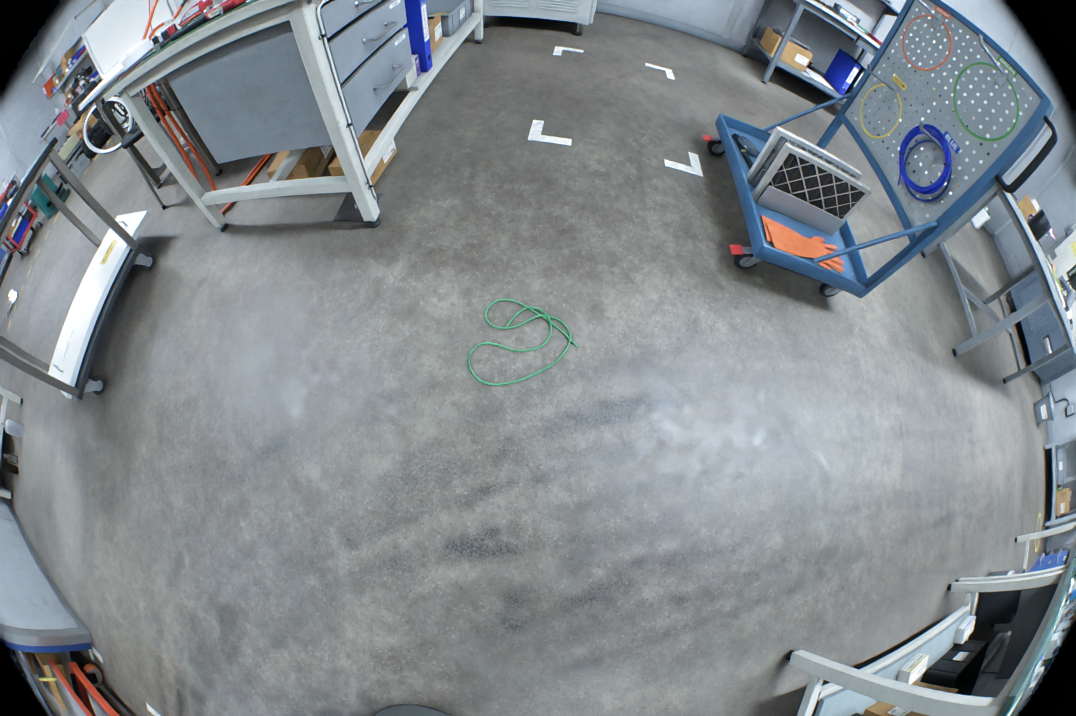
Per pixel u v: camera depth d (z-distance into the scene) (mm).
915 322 1063
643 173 1135
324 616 642
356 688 581
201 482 708
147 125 465
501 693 614
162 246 961
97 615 426
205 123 576
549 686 626
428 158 1104
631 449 827
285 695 535
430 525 745
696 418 860
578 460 813
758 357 928
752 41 1667
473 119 1193
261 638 589
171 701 402
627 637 676
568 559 738
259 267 936
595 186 1092
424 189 1052
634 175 1127
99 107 473
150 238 977
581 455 817
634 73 1433
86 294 684
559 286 955
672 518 777
